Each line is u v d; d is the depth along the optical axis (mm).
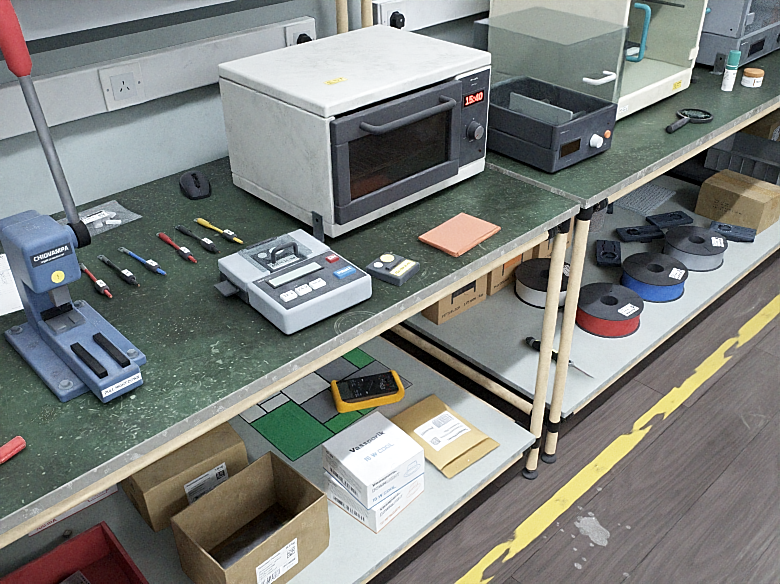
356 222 1429
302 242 1323
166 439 1014
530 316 2289
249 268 1252
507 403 2204
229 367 1115
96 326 1177
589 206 1578
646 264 2407
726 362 2350
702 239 2547
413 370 2081
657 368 2329
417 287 1291
